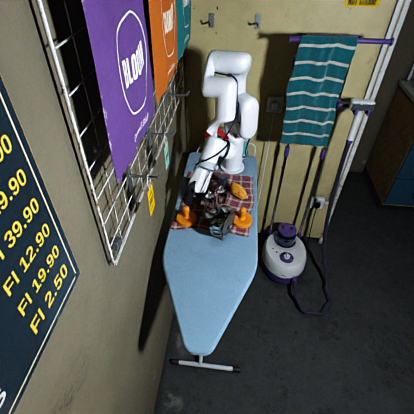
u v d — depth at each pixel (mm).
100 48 530
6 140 419
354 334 1965
